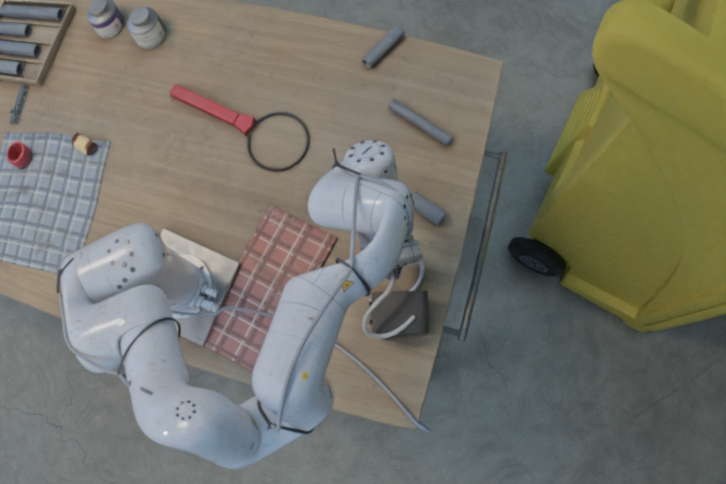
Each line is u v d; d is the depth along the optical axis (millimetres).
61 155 1217
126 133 1227
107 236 854
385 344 1132
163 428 661
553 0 2228
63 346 1934
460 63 1259
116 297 797
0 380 1903
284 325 727
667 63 762
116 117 1236
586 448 1859
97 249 837
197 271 1104
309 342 719
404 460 1859
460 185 1199
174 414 665
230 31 1279
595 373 1914
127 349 751
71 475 1834
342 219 821
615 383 1905
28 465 1836
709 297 1361
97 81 1257
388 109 1234
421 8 2213
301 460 1859
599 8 2224
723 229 1081
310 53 1264
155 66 1262
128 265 832
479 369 1922
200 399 680
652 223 1286
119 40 1280
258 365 716
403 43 1269
